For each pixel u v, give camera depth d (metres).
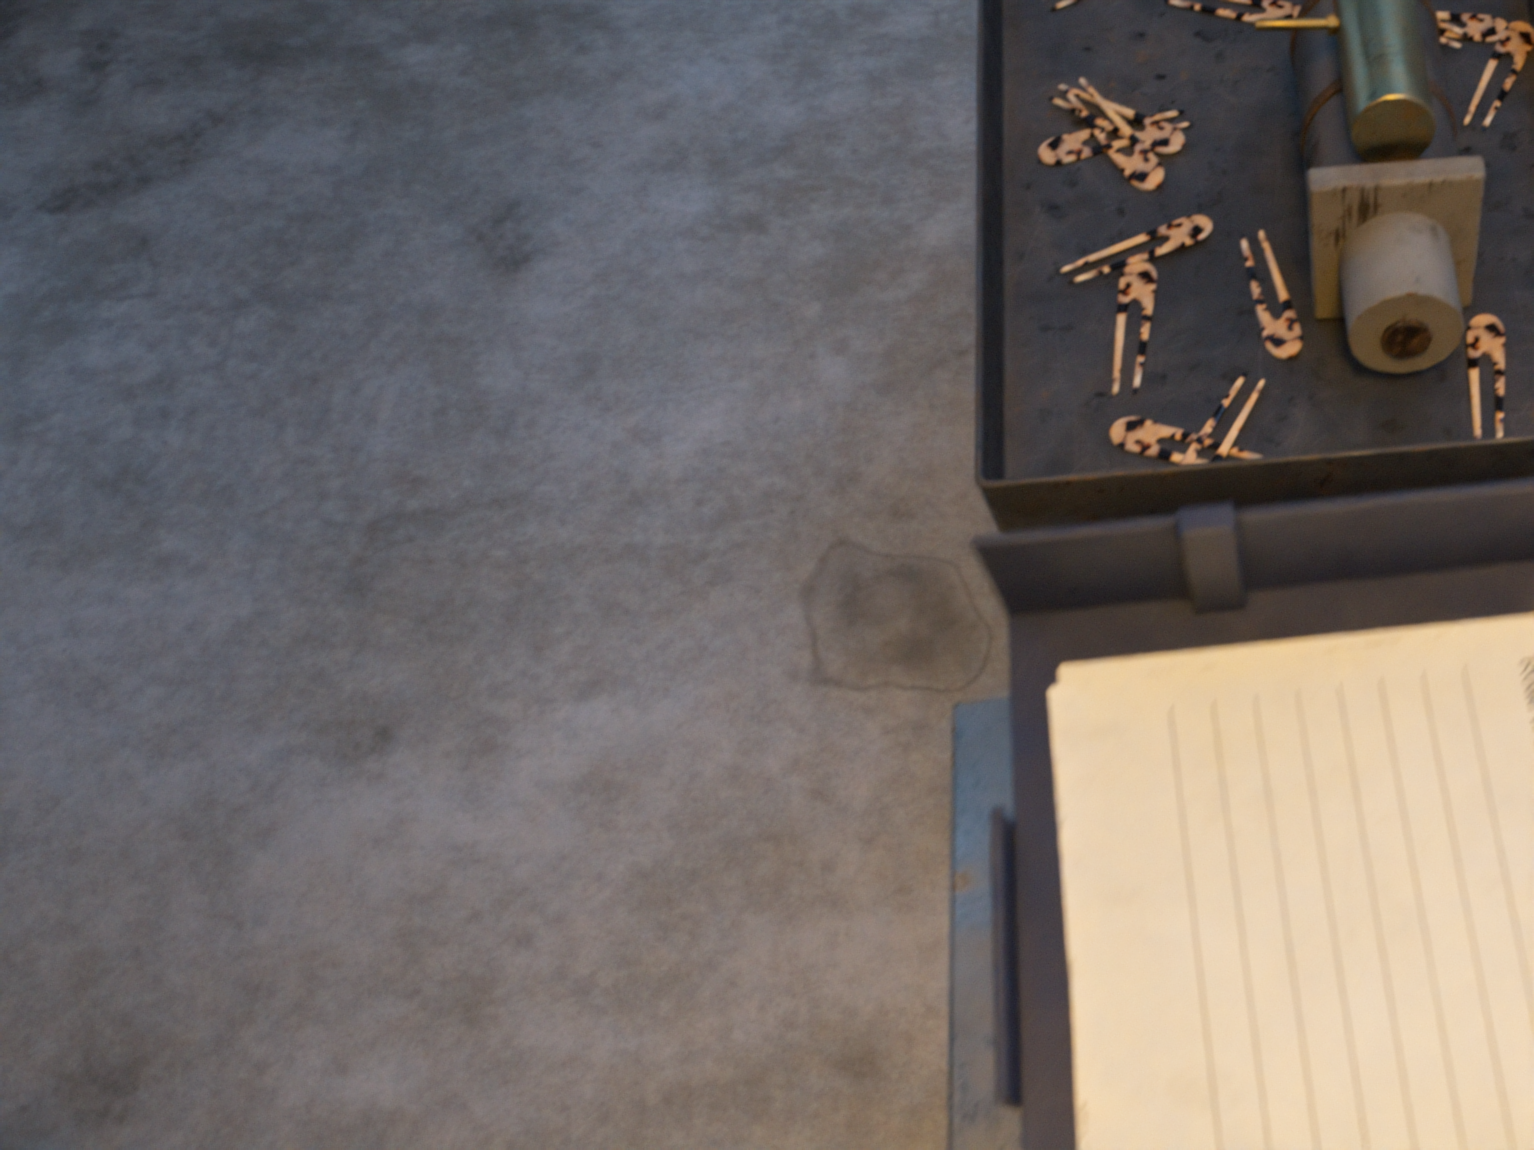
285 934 1.653
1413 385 1.092
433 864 1.686
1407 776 0.474
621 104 2.153
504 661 1.789
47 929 1.656
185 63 2.188
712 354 1.972
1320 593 0.504
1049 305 1.122
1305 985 0.447
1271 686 0.487
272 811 1.712
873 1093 1.581
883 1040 1.604
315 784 1.726
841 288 2.016
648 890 1.673
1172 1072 0.437
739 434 1.921
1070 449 1.070
